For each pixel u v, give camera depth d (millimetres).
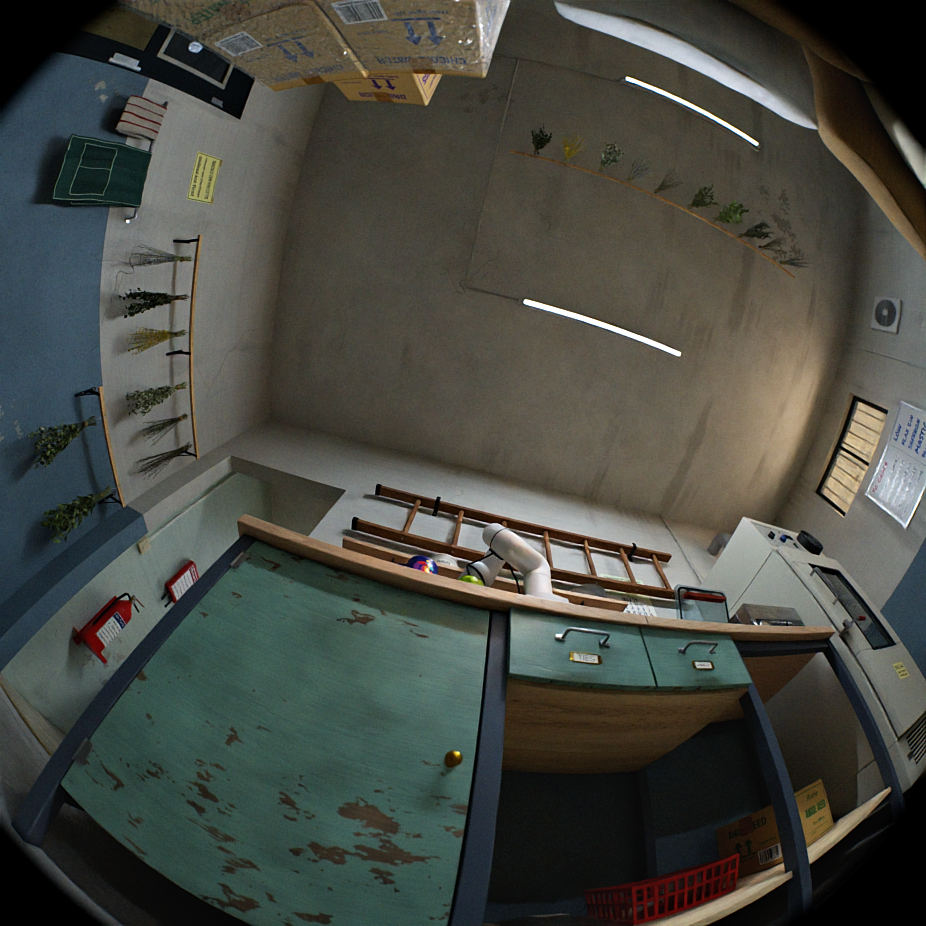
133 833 130
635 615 697
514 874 477
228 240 1605
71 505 1005
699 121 1240
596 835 577
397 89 507
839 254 1296
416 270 2173
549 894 406
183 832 175
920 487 782
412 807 317
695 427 2287
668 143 1424
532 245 1989
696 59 158
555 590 1318
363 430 2731
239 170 1369
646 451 2440
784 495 2330
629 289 1992
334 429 2767
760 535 1279
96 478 1160
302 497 3107
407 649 573
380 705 460
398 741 410
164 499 1546
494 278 2126
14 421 623
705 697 520
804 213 1283
